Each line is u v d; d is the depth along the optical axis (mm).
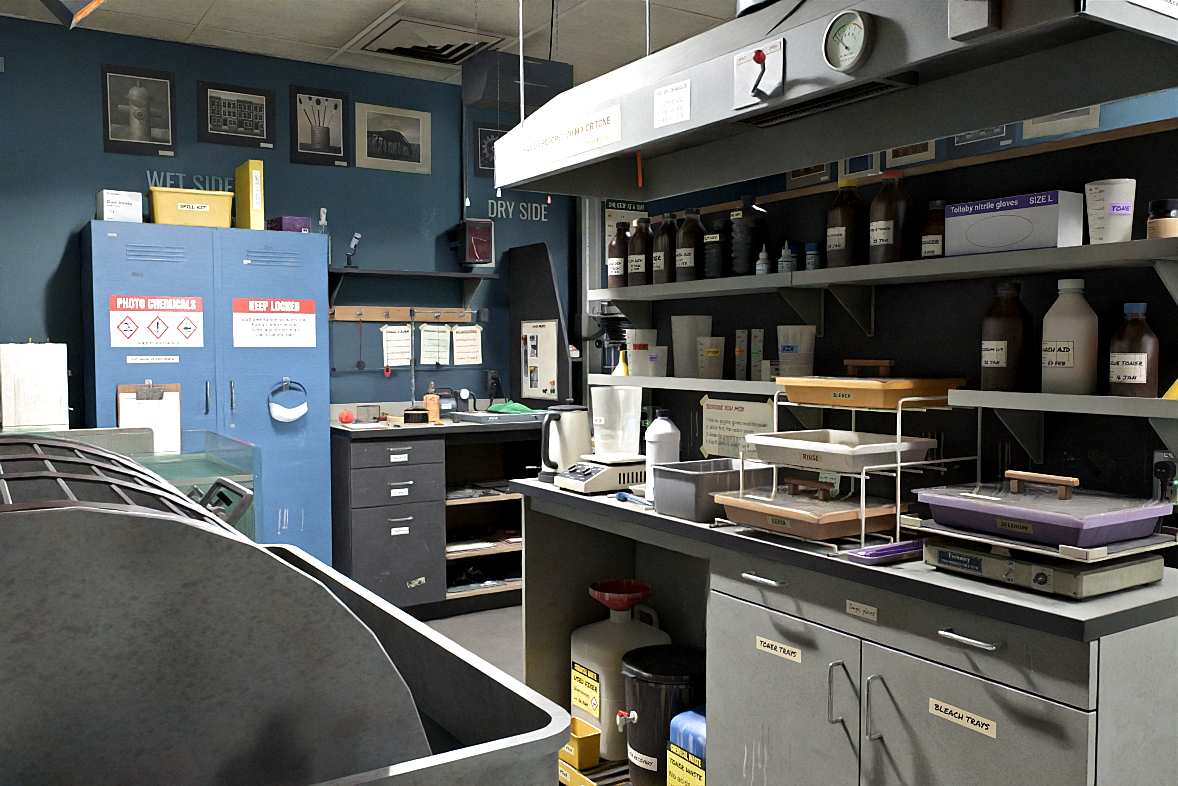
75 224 4169
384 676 461
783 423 2610
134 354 3892
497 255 5232
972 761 1627
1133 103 4194
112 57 4217
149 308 3914
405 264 4960
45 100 4091
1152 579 1623
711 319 2850
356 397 4853
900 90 2182
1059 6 1395
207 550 416
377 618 670
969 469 2129
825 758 1909
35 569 383
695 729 2399
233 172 4501
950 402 1950
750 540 2042
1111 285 1854
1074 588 1523
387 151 4883
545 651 3025
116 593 398
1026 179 1995
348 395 4831
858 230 2236
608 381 2987
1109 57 1872
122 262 3855
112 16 4025
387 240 4905
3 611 378
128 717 403
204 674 418
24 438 722
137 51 4268
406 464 4373
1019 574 1603
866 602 1810
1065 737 1486
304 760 442
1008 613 1537
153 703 408
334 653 448
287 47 4447
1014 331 1892
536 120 2776
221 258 4052
